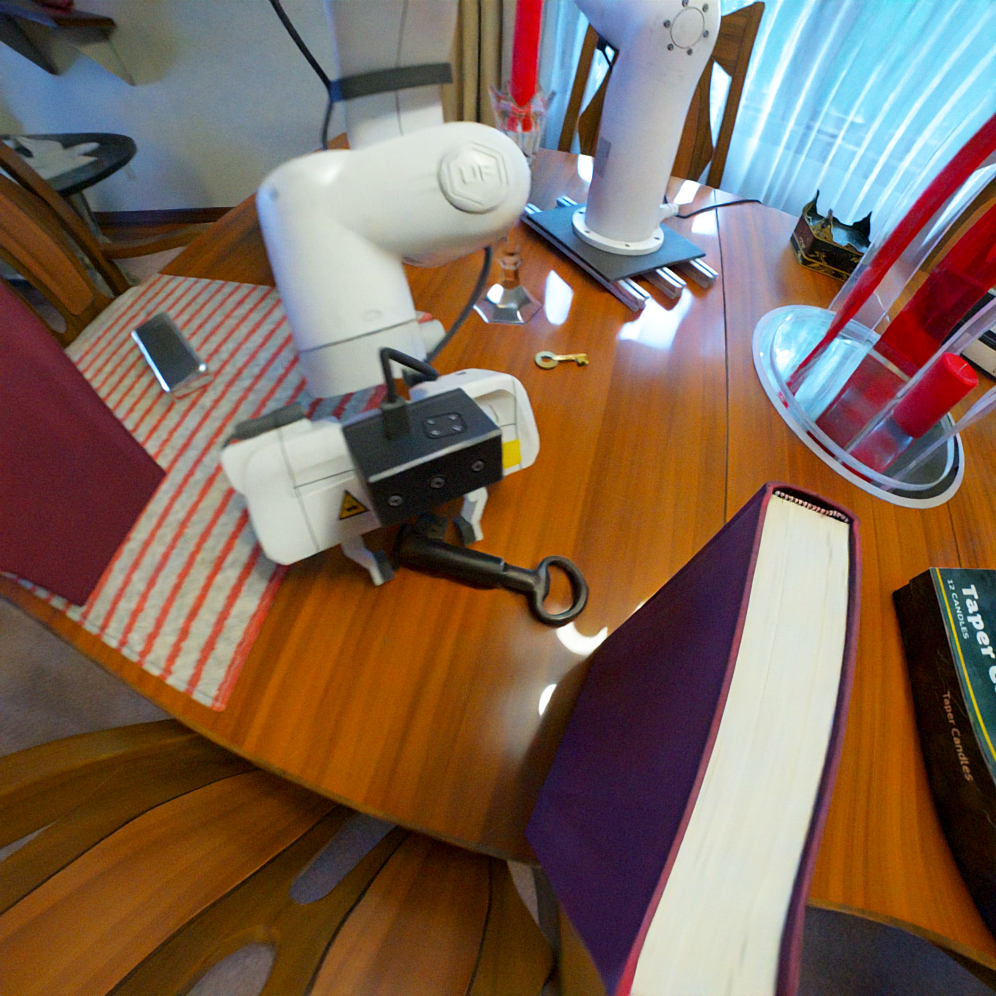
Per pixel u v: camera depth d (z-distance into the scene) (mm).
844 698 100
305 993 150
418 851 343
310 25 1188
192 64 1334
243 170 1741
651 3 302
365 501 284
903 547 378
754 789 92
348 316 228
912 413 421
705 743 96
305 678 300
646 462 409
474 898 281
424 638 321
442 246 235
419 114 275
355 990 158
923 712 287
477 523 339
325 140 255
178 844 205
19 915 141
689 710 114
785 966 70
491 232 235
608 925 87
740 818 88
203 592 320
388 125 270
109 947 141
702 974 70
